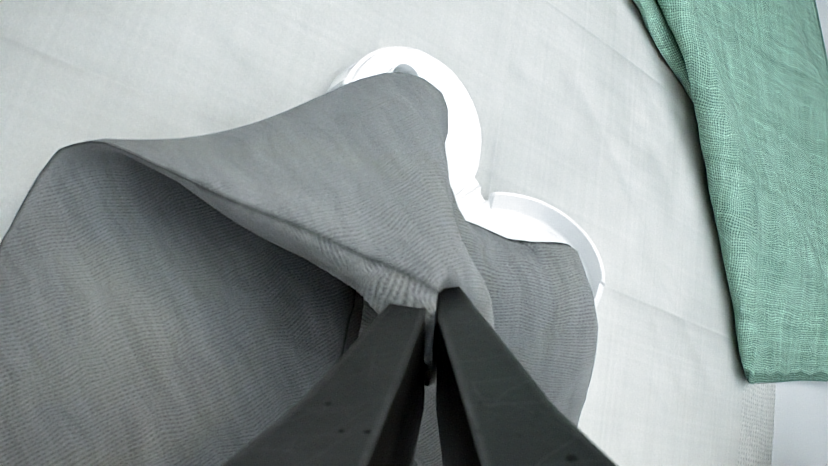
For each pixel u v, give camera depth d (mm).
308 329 118
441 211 100
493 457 60
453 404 77
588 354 129
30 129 111
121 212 109
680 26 223
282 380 110
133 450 93
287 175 101
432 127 114
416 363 84
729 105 229
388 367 75
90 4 120
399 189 101
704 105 223
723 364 228
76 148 102
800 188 286
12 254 95
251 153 106
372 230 95
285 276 120
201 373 101
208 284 109
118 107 121
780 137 280
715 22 260
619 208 205
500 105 182
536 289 124
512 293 124
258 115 138
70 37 117
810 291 265
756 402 239
